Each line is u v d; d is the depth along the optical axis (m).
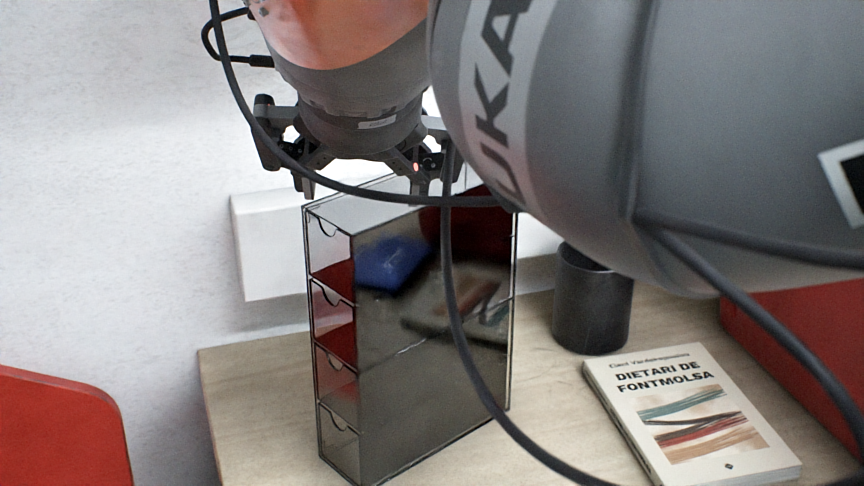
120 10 0.880
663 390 0.960
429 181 0.683
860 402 0.870
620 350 1.047
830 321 0.886
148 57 0.905
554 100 0.269
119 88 0.910
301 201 0.971
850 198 0.249
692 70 0.245
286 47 0.483
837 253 0.207
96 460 0.980
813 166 0.244
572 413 0.957
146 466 1.105
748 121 0.242
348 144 0.591
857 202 0.250
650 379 0.976
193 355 1.059
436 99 0.326
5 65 0.872
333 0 0.418
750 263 0.271
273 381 1.002
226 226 1.003
